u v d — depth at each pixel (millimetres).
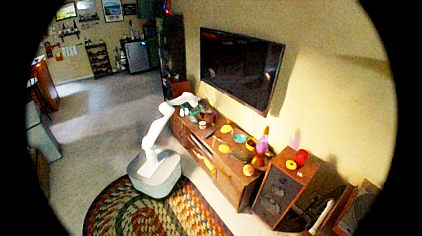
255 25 1267
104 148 2179
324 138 1113
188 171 1944
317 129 1138
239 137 1643
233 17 1414
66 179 1717
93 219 1391
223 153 1468
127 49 3966
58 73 3726
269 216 1360
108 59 4148
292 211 1558
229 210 1574
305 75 1087
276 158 1130
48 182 1567
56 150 1886
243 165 1365
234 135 1631
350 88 882
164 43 2236
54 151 1868
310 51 1004
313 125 1155
